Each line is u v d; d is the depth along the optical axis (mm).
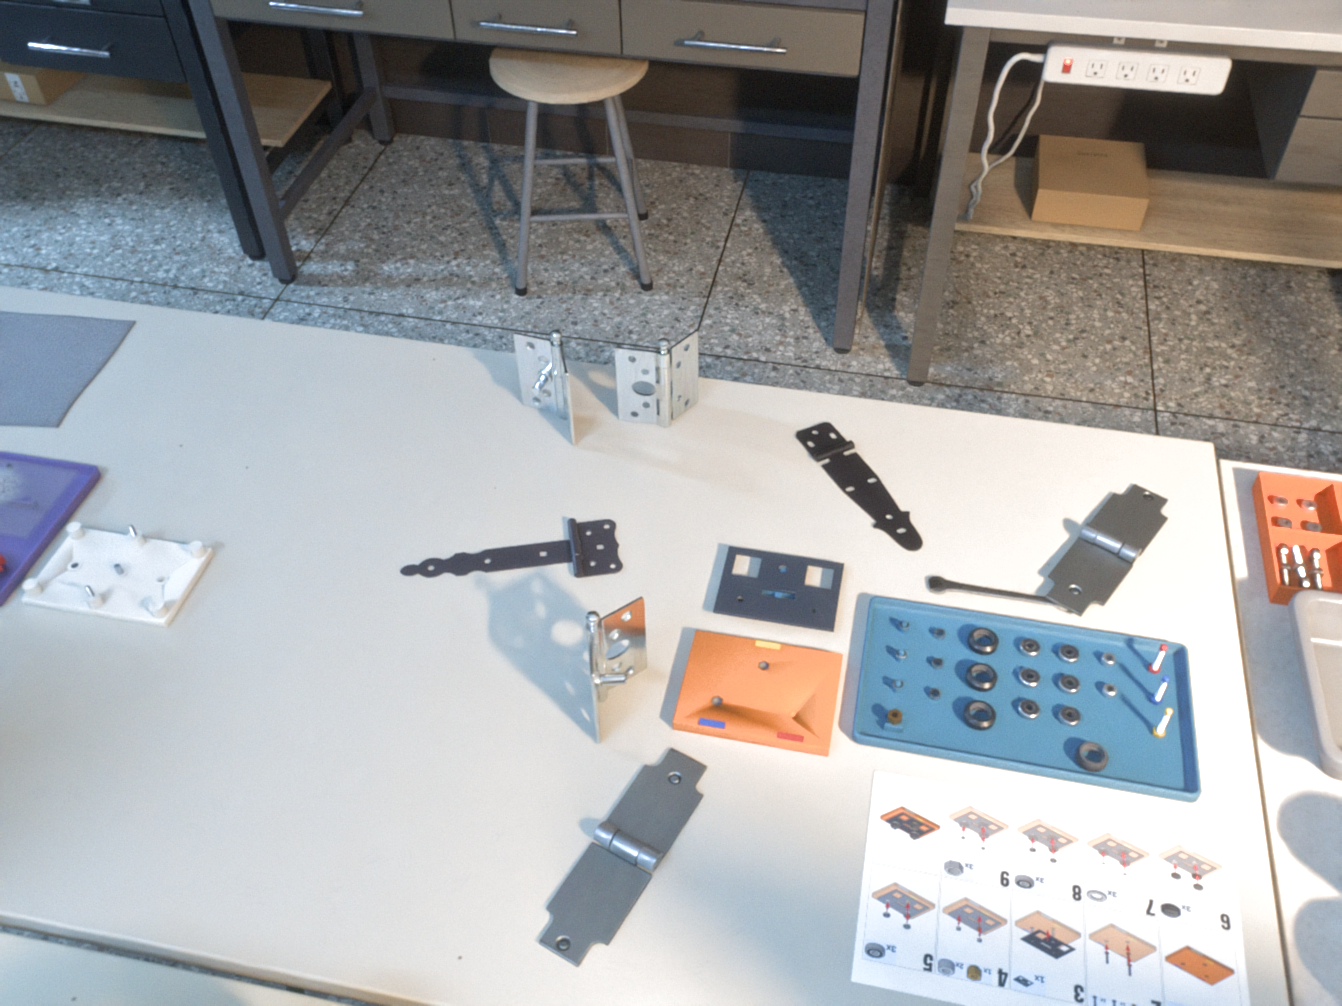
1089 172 2476
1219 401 2360
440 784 916
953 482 1127
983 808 895
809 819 891
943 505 1107
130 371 1253
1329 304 2562
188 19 2338
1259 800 898
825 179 2927
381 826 893
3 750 943
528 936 834
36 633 1021
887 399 2379
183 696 974
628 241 2761
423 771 924
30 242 2785
